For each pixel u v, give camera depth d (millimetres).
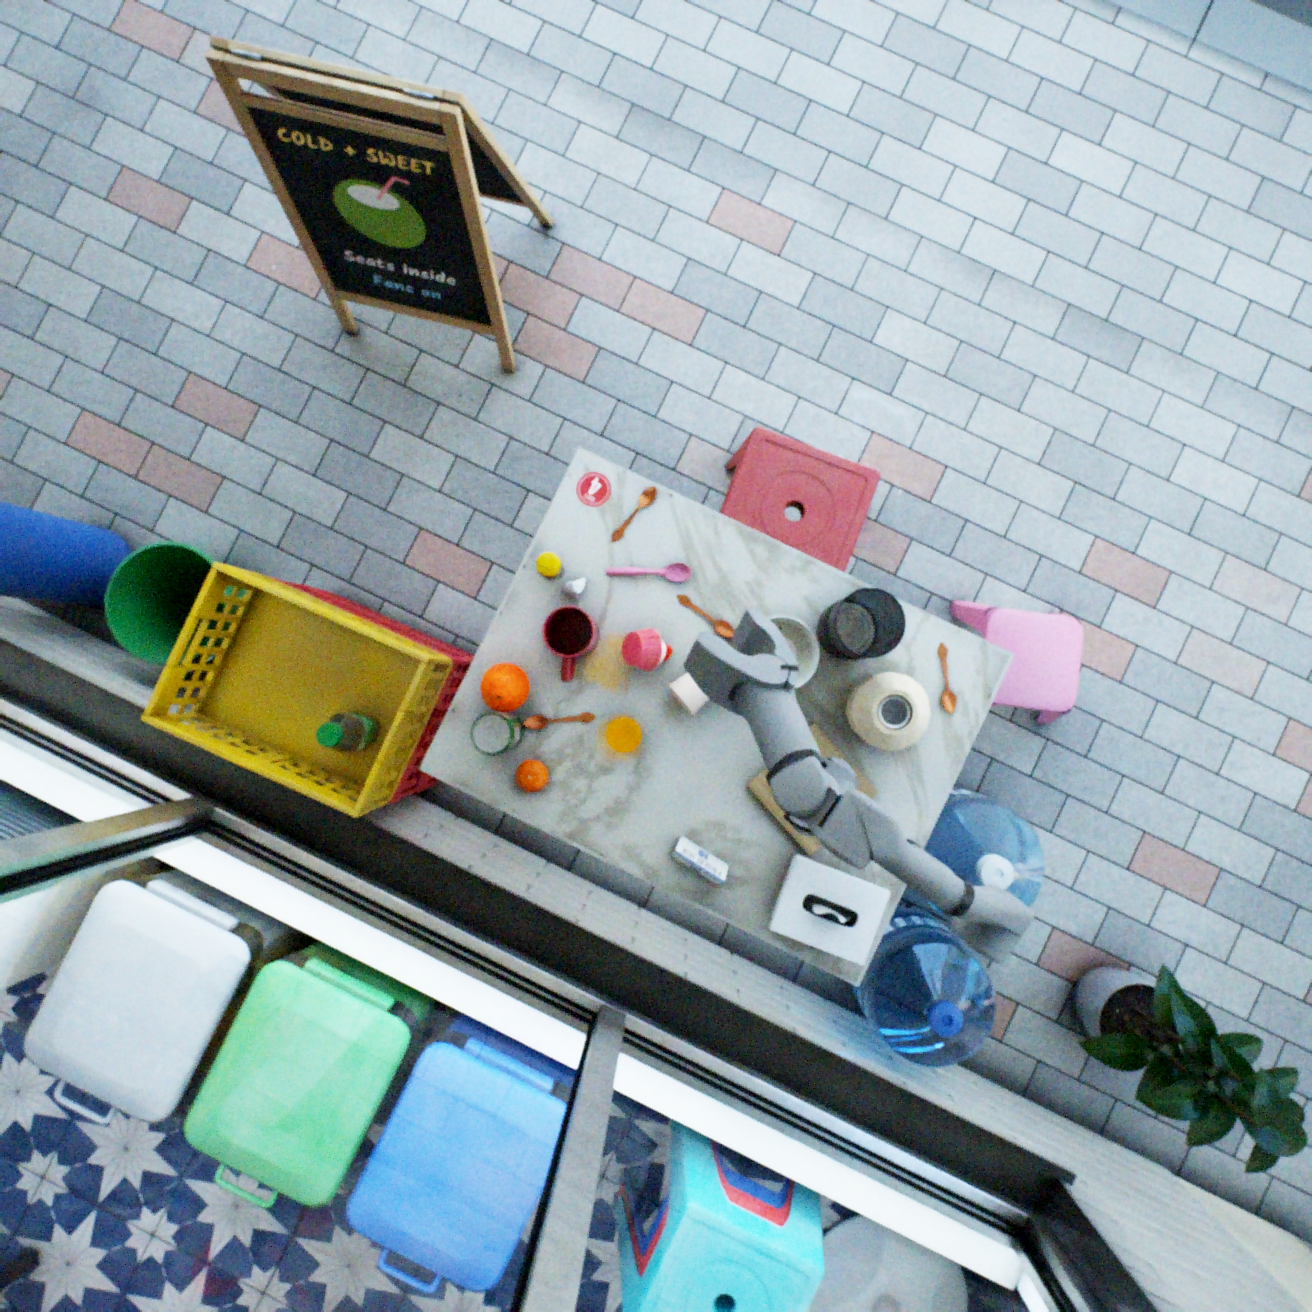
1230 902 2230
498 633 1559
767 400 2321
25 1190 2251
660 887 1530
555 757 1545
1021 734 2263
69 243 2380
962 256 2331
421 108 1573
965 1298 2174
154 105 2397
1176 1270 1585
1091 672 2268
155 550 2101
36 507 2344
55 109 2401
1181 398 2301
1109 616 2274
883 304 2330
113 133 2394
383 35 2394
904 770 1532
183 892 1819
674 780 1539
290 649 1913
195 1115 1730
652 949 1967
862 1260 2171
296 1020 1727
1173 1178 2140
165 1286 2232
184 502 2338
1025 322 2319
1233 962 2223
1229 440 2292
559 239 2355
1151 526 2284
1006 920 1060
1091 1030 2092
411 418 2337
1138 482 2291
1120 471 2293
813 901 1478
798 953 1520
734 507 1856
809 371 2323
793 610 1551
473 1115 1711
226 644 1898
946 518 2296
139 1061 1729
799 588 1553
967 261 2330
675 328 2336
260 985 1741
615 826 1537
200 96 2395
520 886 1958
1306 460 2285
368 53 2392
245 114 1690
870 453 2309
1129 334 2312
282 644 1914
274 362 2352
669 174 2358
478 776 1546
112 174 2388
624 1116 2232
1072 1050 2219
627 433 2324
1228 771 2248
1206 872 2236
